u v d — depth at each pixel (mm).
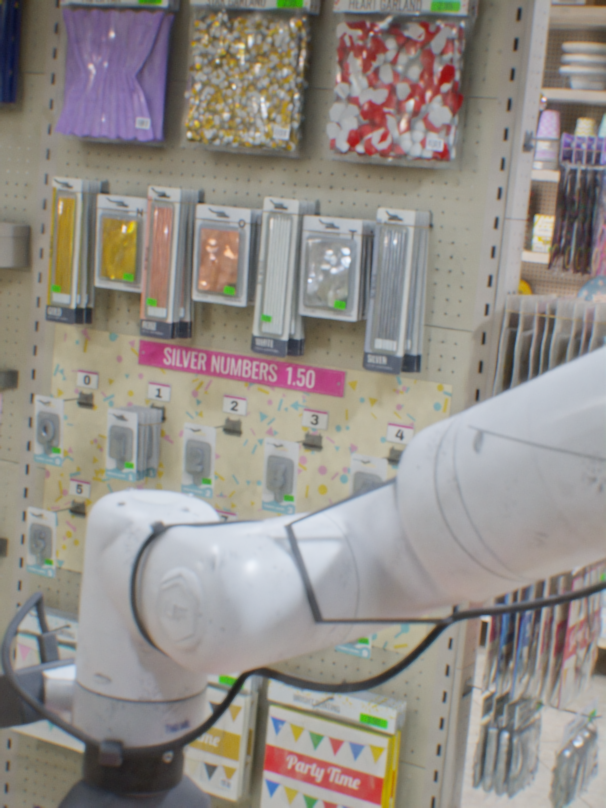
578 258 2481
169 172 2849
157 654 798
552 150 5159
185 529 762
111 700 802
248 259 2691
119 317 2934
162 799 844
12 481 3101
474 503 638
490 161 2532
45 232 3005
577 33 5395
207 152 2804
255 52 2650
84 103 2840
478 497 636
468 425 654
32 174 3009
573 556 635
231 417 2826
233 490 2837
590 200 2440
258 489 2810
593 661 2631
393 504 794
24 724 861
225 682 2792
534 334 2460
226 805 2905
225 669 737
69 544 3040
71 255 2840
